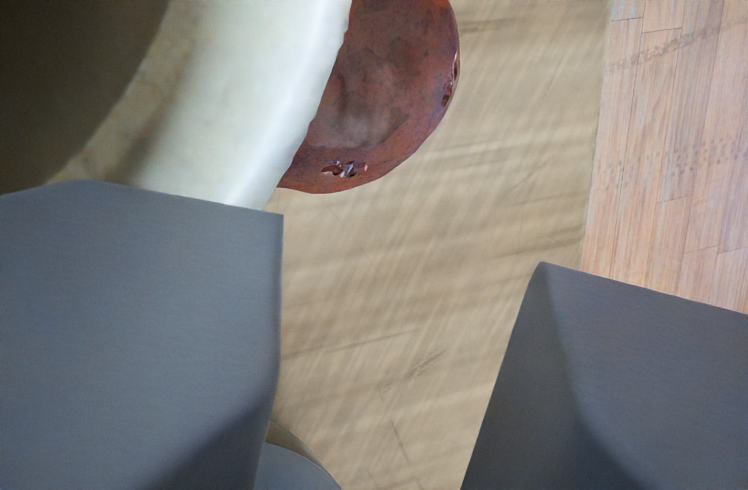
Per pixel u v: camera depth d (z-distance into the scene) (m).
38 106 0.116
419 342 0.229
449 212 0.220
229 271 0.052
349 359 0.222
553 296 0.059
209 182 0.099
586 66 0.223
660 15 1.369
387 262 0.217
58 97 0.115
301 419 0.222
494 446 0.066
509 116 0.218
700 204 1.535
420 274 0.223
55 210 0.055
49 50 0.120
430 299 0.226
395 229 0.215
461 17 0.204
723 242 1.589
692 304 0.064
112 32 0.113
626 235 1.488
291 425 0.221
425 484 0.246
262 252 0.056
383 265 0.217
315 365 0.219
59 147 0.110
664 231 1.521
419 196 0.215
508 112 0.218
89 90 0.112
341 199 0.207
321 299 0.213
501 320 0.238
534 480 0.050
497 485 0.061
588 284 0.063
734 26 1.436
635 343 0.054
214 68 0.104
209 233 0.057
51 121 0.113
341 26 0.096
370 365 0.225
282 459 0.190
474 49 0.208
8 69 0.123
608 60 1.357
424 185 0.215
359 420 0.230
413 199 0.215
